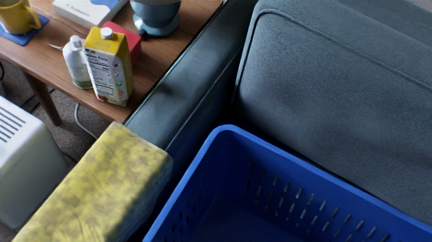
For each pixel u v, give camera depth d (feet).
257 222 2.877
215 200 2.921
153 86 3.105
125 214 2.256
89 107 3.000
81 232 2.189
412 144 2.258
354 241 2.539
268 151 2.291
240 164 2.525
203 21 3.464
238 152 2.441
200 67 2.822
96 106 2.956
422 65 2.046
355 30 2.115
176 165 2.826
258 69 2.551
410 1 2.766
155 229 1.991
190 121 2.682
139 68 3.159
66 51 2.733
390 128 2.254
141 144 2.481
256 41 2.403
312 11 2.151
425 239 2.189
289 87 2.507
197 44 2.939
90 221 2.222
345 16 2.157
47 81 3.044
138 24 3.306
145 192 2.340
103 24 3.280
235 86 2.951
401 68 2.050
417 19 2.535
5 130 2.895
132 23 3.372
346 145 2.675
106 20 3.296
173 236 2.333
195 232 2.795
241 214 2.893
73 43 2.671
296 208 2.584
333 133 2.638
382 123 2.261
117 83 2.685
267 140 3.222
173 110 2.632
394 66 2.059
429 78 2.024
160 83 2.769
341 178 3.125
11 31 3.130
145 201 2.375
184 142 2.692
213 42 2.944
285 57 2.317
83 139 4.576
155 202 2.672
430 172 2.420
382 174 2.713
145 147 2.472
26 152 2.895
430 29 2.504
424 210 2.736
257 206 2.806
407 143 2.274
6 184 2.869
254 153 2.369
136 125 2.556
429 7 2.728
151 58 3.217
